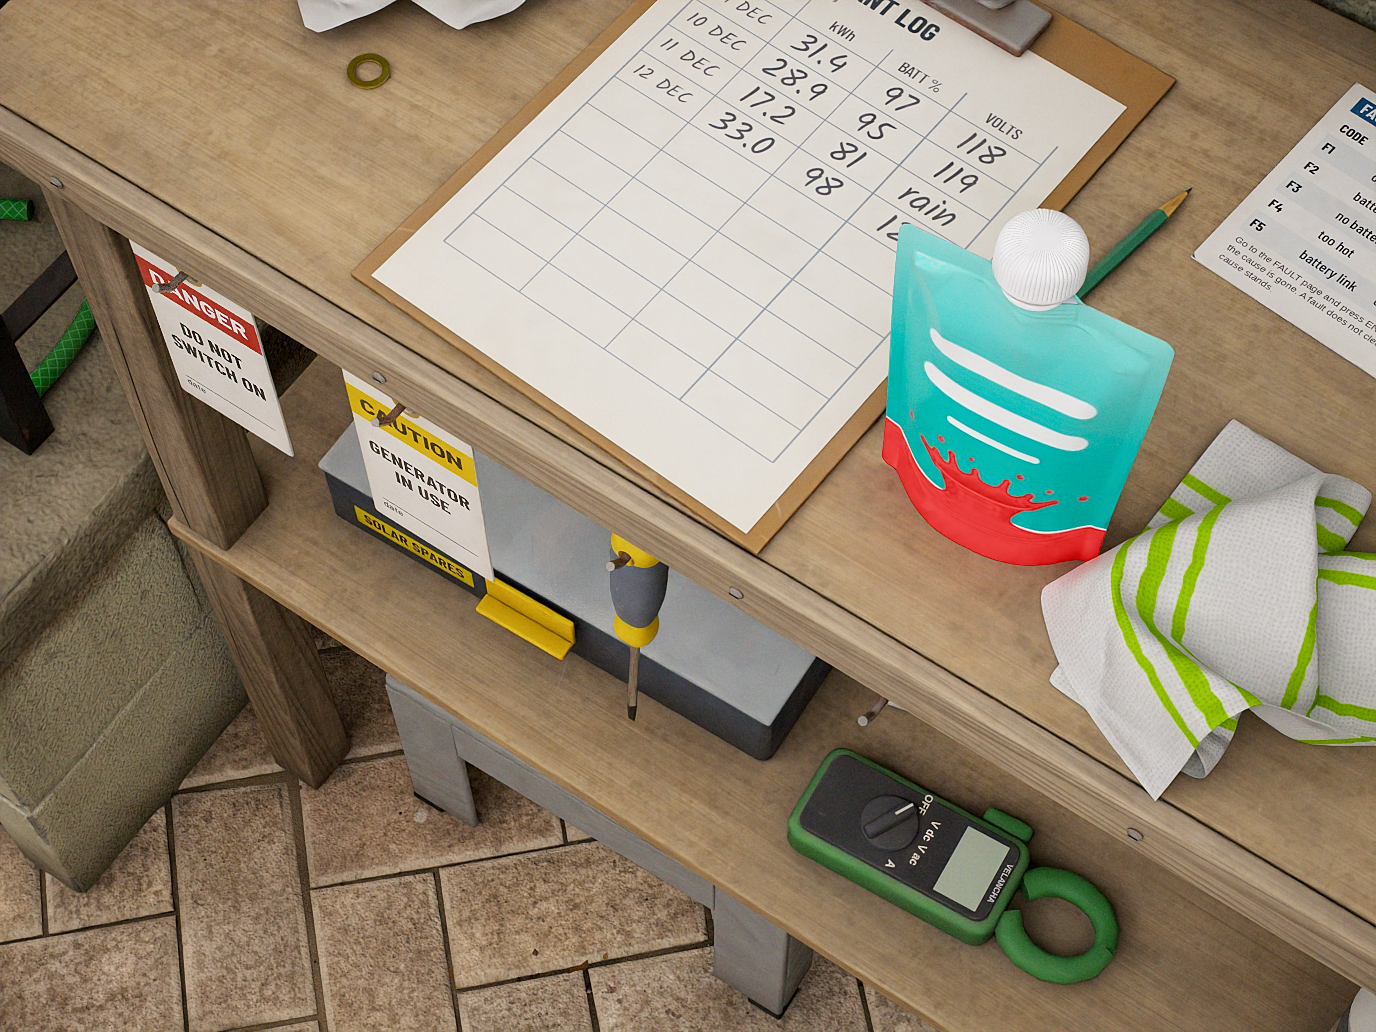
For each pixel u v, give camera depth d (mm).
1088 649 928
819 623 956
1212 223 1050
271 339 1605
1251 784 919
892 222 1047
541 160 1066
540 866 1815
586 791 1415
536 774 1625
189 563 1676
